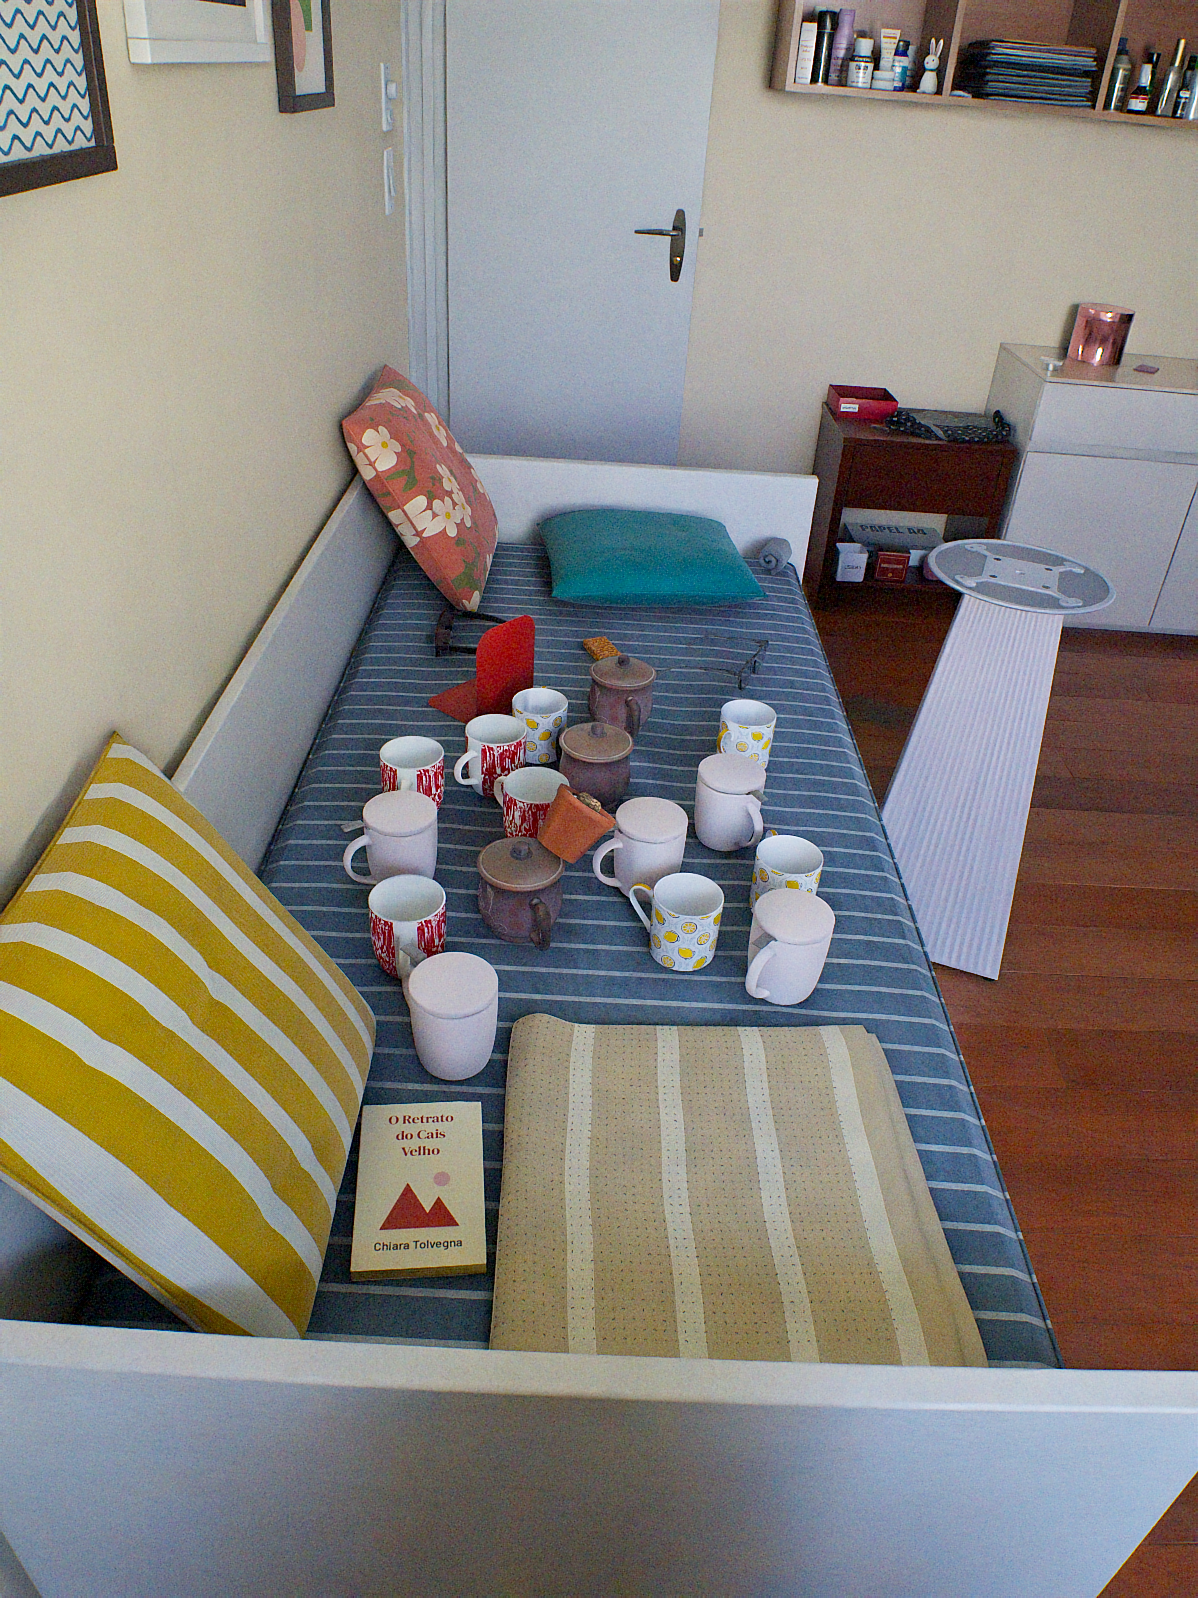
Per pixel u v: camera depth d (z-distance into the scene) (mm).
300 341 1647
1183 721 2938
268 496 1535
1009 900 1961
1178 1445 748
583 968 1285
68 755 970
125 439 1048
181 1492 804
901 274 3203
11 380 831
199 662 1296
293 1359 721
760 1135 1075
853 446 3108
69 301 914
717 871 1453
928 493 3182
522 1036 1150
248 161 1347
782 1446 749
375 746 1663
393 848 1317
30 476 871
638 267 3094
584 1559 855
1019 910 2226
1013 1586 881
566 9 2770
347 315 1943
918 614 3408
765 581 2275
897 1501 794
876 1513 805
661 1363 735
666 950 1277
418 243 3147
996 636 1786
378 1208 988
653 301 3140
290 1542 847
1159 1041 1938
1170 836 2478
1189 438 3026
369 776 1595
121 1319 906
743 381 3380
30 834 908
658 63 2817
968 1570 863
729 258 3188
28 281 844
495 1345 884
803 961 1203
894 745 2739
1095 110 2676
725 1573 867
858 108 2969
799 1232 987
